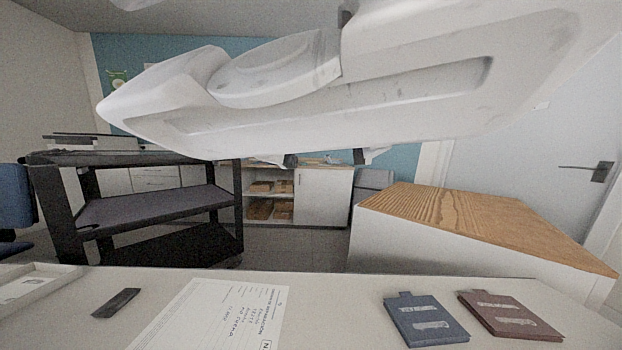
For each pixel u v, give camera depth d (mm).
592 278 372
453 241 535
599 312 828
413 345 228
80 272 332
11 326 242
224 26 1514
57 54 1548
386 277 355
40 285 304
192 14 1384
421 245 600
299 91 50
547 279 415
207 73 71
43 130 1488
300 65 51
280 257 1217
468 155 1588
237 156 121
